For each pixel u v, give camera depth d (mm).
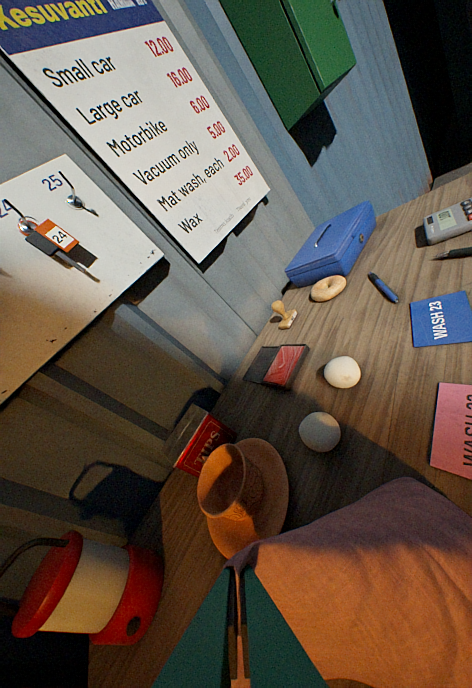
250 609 57
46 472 370
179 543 325
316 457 276
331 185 955
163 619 267
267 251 709
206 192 547
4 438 343
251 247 669
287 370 408
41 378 354
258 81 697
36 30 368
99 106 417
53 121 381
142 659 253
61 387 368
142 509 453
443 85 2491
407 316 328
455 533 129
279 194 754
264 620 53
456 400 219
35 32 367
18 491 343
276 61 644
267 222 687
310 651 100
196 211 528
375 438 247
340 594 87
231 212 590
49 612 219
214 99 615
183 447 341
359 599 88
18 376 327
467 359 239
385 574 95
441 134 2242
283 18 577
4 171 359
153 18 489
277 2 562
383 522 126
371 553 99
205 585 261
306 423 274
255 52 652
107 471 421
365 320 379
